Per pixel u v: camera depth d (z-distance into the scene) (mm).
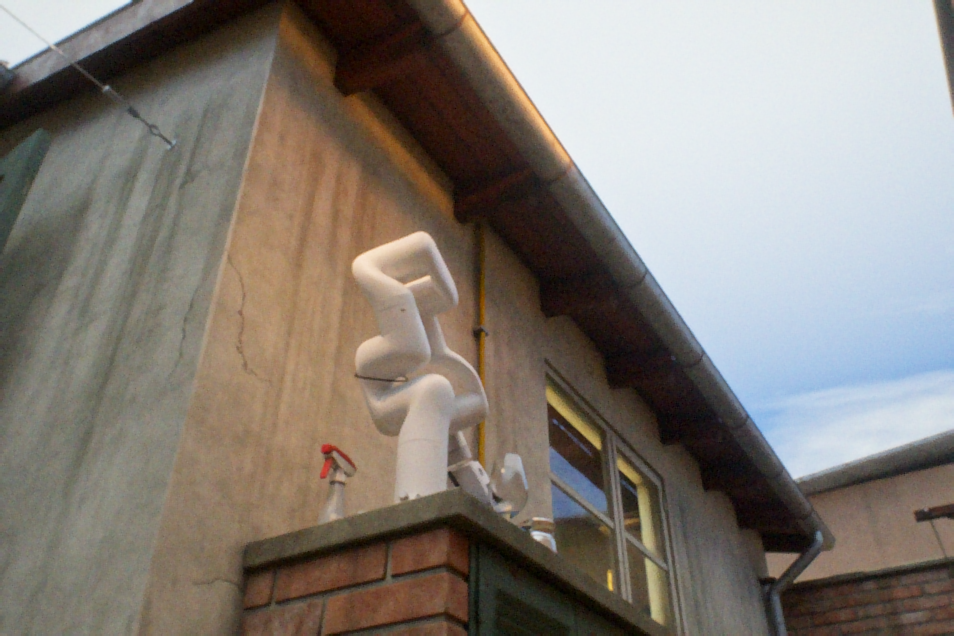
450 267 2584
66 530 1488
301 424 1735
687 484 4169
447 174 2772
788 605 5013
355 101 2383
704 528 4190
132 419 1560
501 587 1359
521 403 2729
